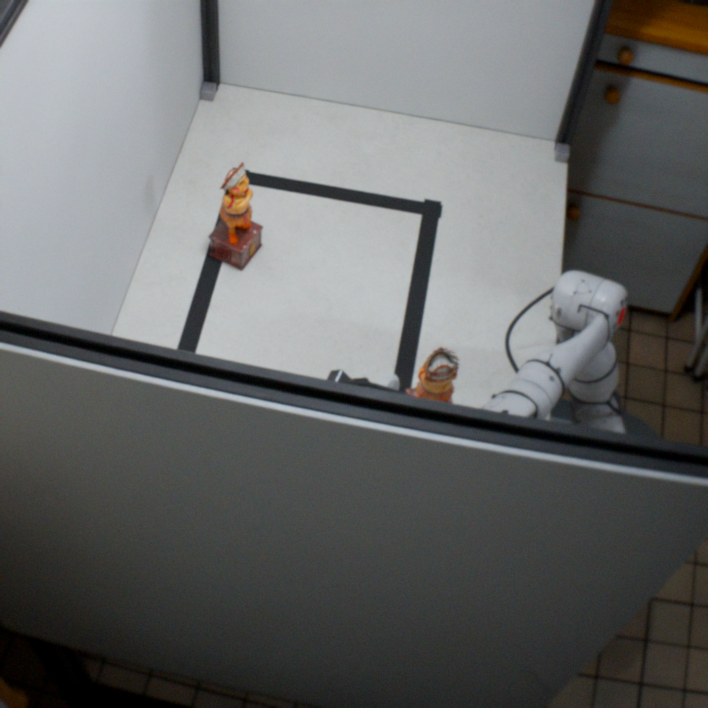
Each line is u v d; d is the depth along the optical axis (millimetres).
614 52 2153
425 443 789
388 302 1929
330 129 2211
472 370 1834
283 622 1183
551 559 901
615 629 1003
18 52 1237
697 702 2075
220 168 2140
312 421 801
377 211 2069
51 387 862
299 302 1929
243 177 1851
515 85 2108
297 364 1844
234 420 828
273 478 892
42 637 1514
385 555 967
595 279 1569
